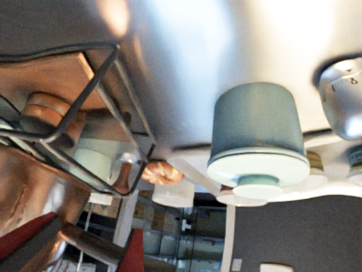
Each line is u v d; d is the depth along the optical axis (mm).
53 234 77
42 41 193
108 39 188
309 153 304
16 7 162
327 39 143
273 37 159
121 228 2133
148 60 204
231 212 1718
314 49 155
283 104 190
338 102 138
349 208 1288
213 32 166
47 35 185
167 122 304
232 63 191
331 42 144
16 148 172
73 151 493
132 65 213
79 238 191
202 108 260
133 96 226
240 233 1600
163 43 183
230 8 145
